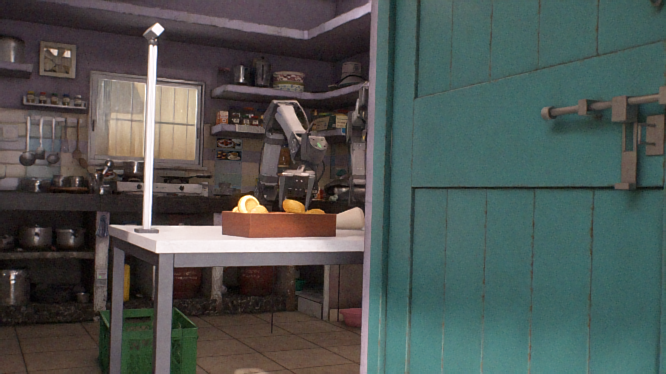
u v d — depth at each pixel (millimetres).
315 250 1911
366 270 1906
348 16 4740
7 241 4576
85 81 5201
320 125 5685
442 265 1578
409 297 1703
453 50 1565
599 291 1141
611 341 1114
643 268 1061
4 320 4381
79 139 5176
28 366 3413
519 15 1354
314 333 4456
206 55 5634
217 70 5677
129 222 5266
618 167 1101
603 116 1134
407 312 1702
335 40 5305
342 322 4879
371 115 1908
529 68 1321
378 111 1833
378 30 1847
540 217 1279
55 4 4520
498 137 1389
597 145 1144
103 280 4647
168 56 5490
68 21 4962
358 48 5562
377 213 1821
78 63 5177
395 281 1761
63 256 4536
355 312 4913
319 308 4987
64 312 4544
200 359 3666
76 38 5170
